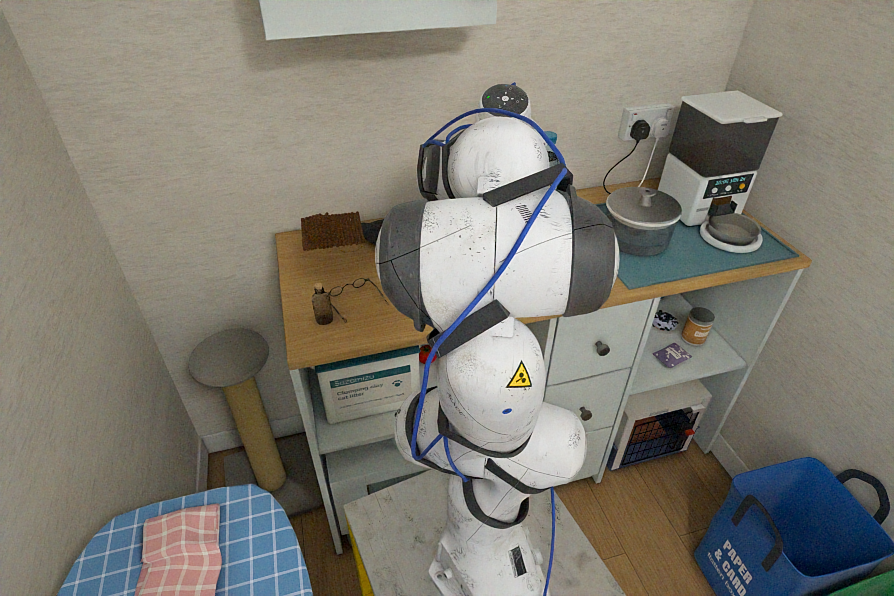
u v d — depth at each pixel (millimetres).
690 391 1825
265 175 1416
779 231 1550
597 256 458
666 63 1542
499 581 841
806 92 1395
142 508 878
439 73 1381
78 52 1143
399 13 1074
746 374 1727
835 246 1393
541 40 1402
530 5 1341
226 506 881
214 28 1185
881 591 1354
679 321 1853
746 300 1665
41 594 852
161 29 1159
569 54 1446
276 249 1465
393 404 1463
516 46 1393
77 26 1116
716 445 1965
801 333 1539
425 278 473
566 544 977
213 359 1473
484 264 460
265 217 1488
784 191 1511
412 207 487
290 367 1155
